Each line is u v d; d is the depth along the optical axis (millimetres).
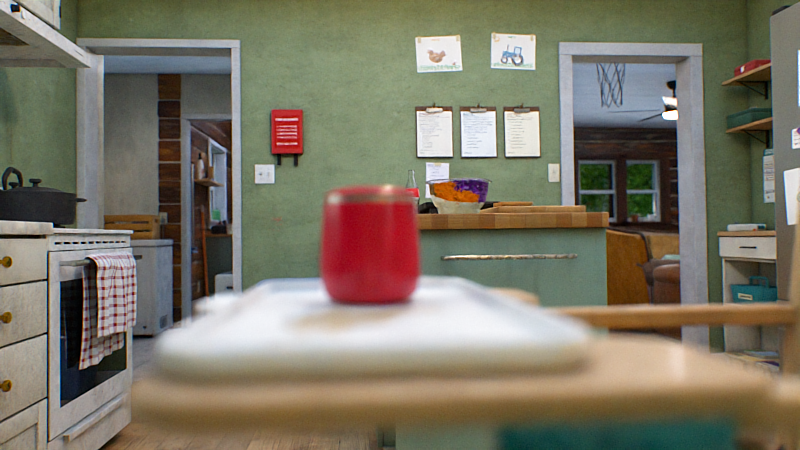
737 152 3976
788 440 681
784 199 2503
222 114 5950
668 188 9059
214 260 6811
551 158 3881
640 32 3945
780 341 2535
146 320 5304
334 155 3777
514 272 1630
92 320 2251
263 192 3738
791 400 316
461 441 1609
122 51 3770
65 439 2101
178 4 3726
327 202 561
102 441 2412
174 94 5938
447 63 3843
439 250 1616
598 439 296
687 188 4001
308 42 3781
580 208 1720
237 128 3718
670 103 6092
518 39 3881
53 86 3371
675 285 4735
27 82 3098
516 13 3886
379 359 280
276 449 2509
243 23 3753
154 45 3691
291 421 252
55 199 2113
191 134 6349
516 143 3853
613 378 278
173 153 5924
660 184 9155
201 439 2645
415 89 3825
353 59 3800
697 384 268
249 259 3722
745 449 325
